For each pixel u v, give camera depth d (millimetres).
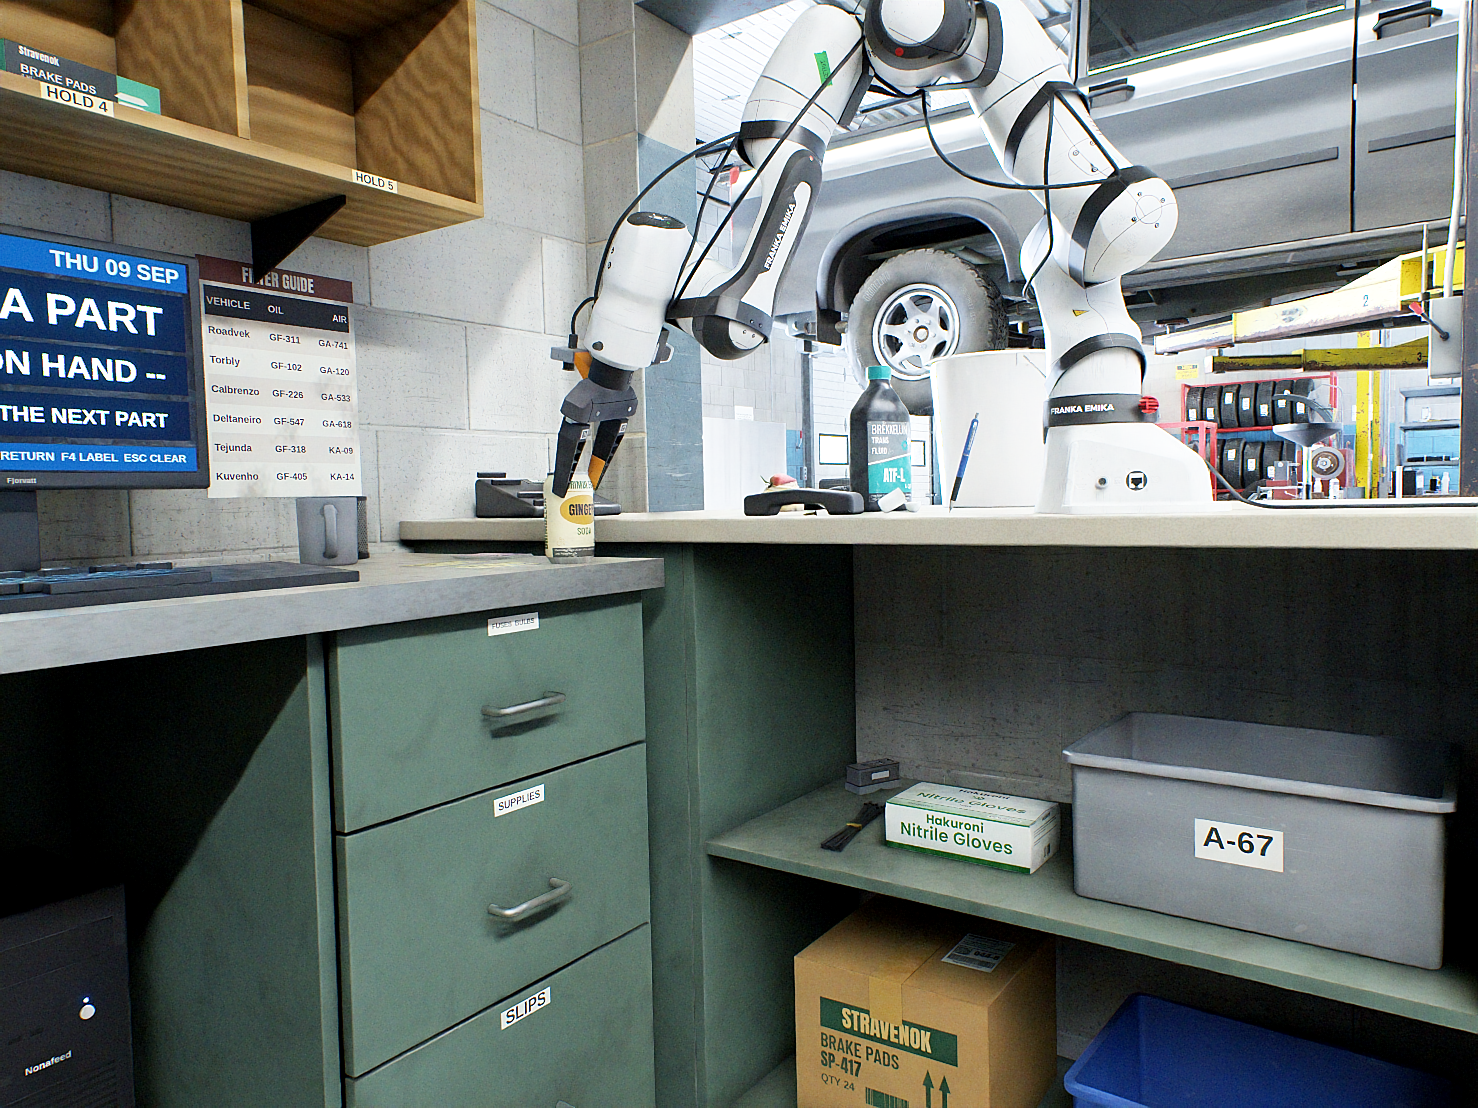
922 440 14558
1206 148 4232
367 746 1100
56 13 1389
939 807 1445
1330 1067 1386
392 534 1827
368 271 1786
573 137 2177
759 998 1644
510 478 2047
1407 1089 1335
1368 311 3811
